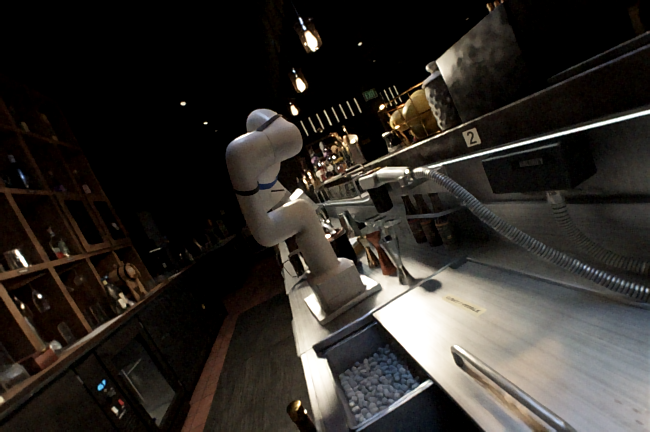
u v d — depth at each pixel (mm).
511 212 512
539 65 282
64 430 964
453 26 6896
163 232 4422
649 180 300
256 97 5152
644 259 325
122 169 3787
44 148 1989
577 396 218
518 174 390
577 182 324
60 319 1491
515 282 425
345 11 3919
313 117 5492
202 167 6985
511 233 358
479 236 642
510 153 390
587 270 306
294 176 5442
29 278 1362
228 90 4913
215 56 3722
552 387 236
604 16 300
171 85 3859
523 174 382
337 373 514
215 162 7045
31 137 1810
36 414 901
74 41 2347
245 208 559
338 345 514
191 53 3401
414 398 326
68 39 2294
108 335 1401
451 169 656
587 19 294
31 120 1956
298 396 1489
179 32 2940
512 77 306
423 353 364
